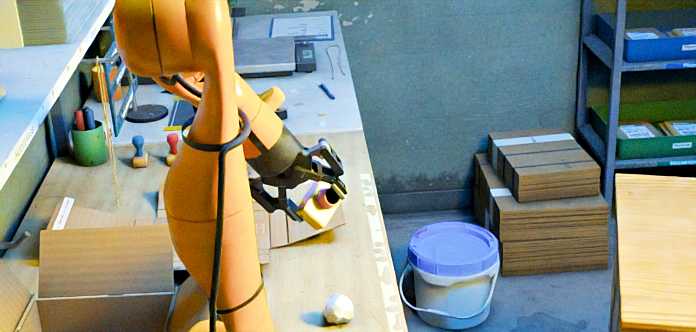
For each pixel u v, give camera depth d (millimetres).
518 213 3530
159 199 2207
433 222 4045
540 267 3610
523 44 3884
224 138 975
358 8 3787
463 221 4041
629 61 3503
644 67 3484
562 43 3892
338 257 1962
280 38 3244
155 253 1586
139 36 907
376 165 4054
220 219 995
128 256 1585
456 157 4061
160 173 2387
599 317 3342
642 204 2113
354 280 1876
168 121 2715
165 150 2521
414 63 3888
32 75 1440
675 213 2068
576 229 3560
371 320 1745
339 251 1984
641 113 3965
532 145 3781
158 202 2200
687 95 4012
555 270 3620
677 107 3966
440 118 3988
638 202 2123
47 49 1562
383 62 3879
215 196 995
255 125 1313
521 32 3864
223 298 1049
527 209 3527
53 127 2481
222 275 1037
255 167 1362
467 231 3425
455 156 4059
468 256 3285
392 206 4119
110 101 1855
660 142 3631
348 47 3847
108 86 1843
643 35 3675
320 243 2019
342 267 1924
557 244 3585
